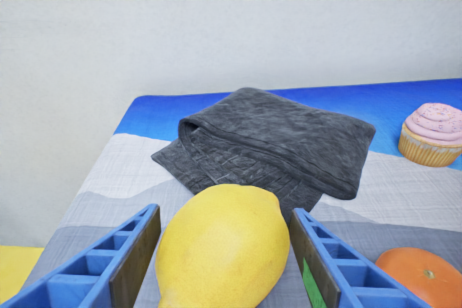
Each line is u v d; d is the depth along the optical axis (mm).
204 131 320
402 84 443
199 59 462
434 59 450
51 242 251
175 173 290
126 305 83
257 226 104
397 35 428
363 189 272
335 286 72
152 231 111
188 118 319
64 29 437
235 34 434
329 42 438
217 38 439
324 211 254
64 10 419
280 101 356
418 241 223
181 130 329
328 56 452
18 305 63
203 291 97
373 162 302
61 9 418
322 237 101
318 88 455
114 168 326
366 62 456
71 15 423
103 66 474
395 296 67
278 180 274
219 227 103
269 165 282
